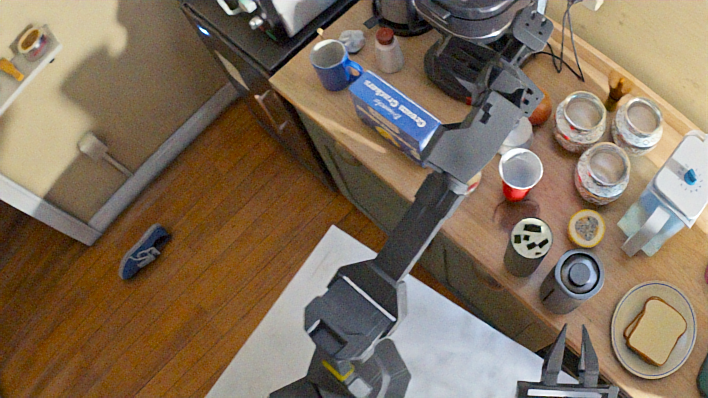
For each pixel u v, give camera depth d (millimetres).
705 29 787
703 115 953
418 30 1188
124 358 1947
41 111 1570
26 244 2241
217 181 2160
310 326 643
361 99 1025
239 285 1979
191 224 2110
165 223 2134
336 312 655
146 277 2060
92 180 1963
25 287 2151
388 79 1175
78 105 1683
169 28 1777
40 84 1501
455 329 1035
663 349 830
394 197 1270
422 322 1052
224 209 2107
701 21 782
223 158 2195
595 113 1009
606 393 662
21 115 1511
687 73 912
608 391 654
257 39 1313
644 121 1004
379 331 640
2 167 1566
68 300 2088
